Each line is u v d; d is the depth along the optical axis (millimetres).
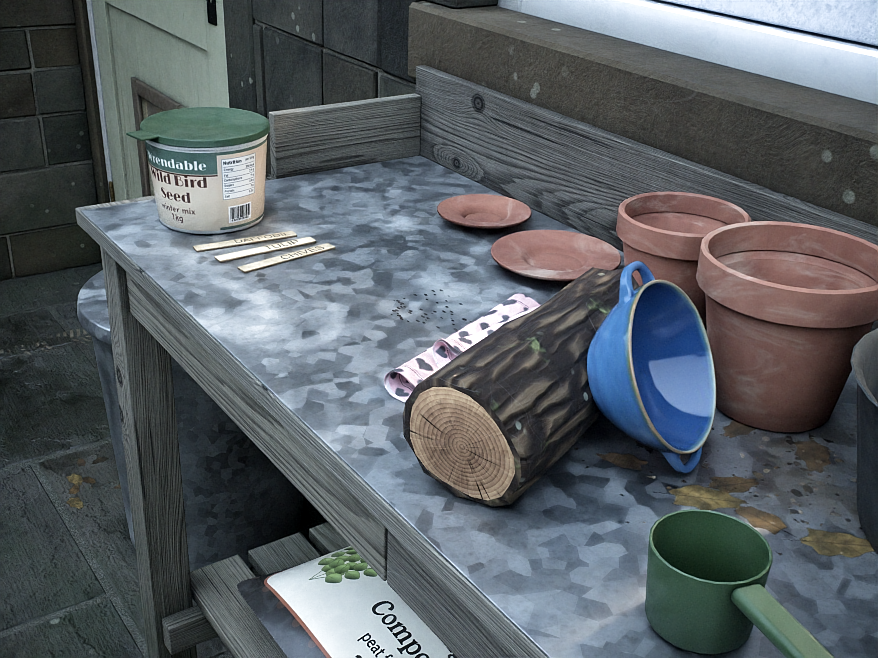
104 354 1857
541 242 1267
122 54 2872
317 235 1303
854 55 1113
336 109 1506
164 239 1274
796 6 1174
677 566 721
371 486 828
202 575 1662
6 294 3131
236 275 1185
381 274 1201
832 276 955
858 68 1113
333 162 1537
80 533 2138
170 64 2596
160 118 1307
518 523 790
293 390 958
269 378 977
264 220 1343
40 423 2500
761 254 976
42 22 2991
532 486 834
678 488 838
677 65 1241
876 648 685
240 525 1989
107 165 3176
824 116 1048
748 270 973
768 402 902
